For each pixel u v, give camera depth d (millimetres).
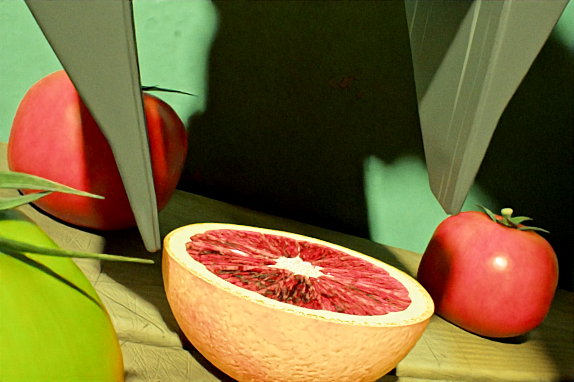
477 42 135
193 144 341
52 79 210
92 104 115
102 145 203
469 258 276
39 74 293
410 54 377
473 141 142
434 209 427
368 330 140
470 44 138
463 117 144
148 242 137
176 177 232
